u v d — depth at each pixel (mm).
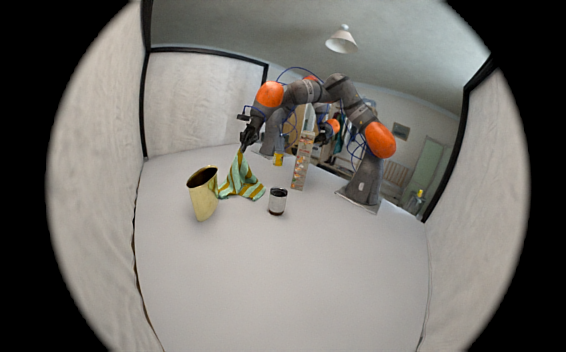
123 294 102
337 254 453
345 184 980
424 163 1833
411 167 2382
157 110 768
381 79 1861
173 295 220
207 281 293
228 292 284
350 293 320
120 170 314
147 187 560
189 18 543
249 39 1345
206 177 564
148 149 847
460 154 412
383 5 281
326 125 981
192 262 327
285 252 438
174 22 496
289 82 3110
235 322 219
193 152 1122
